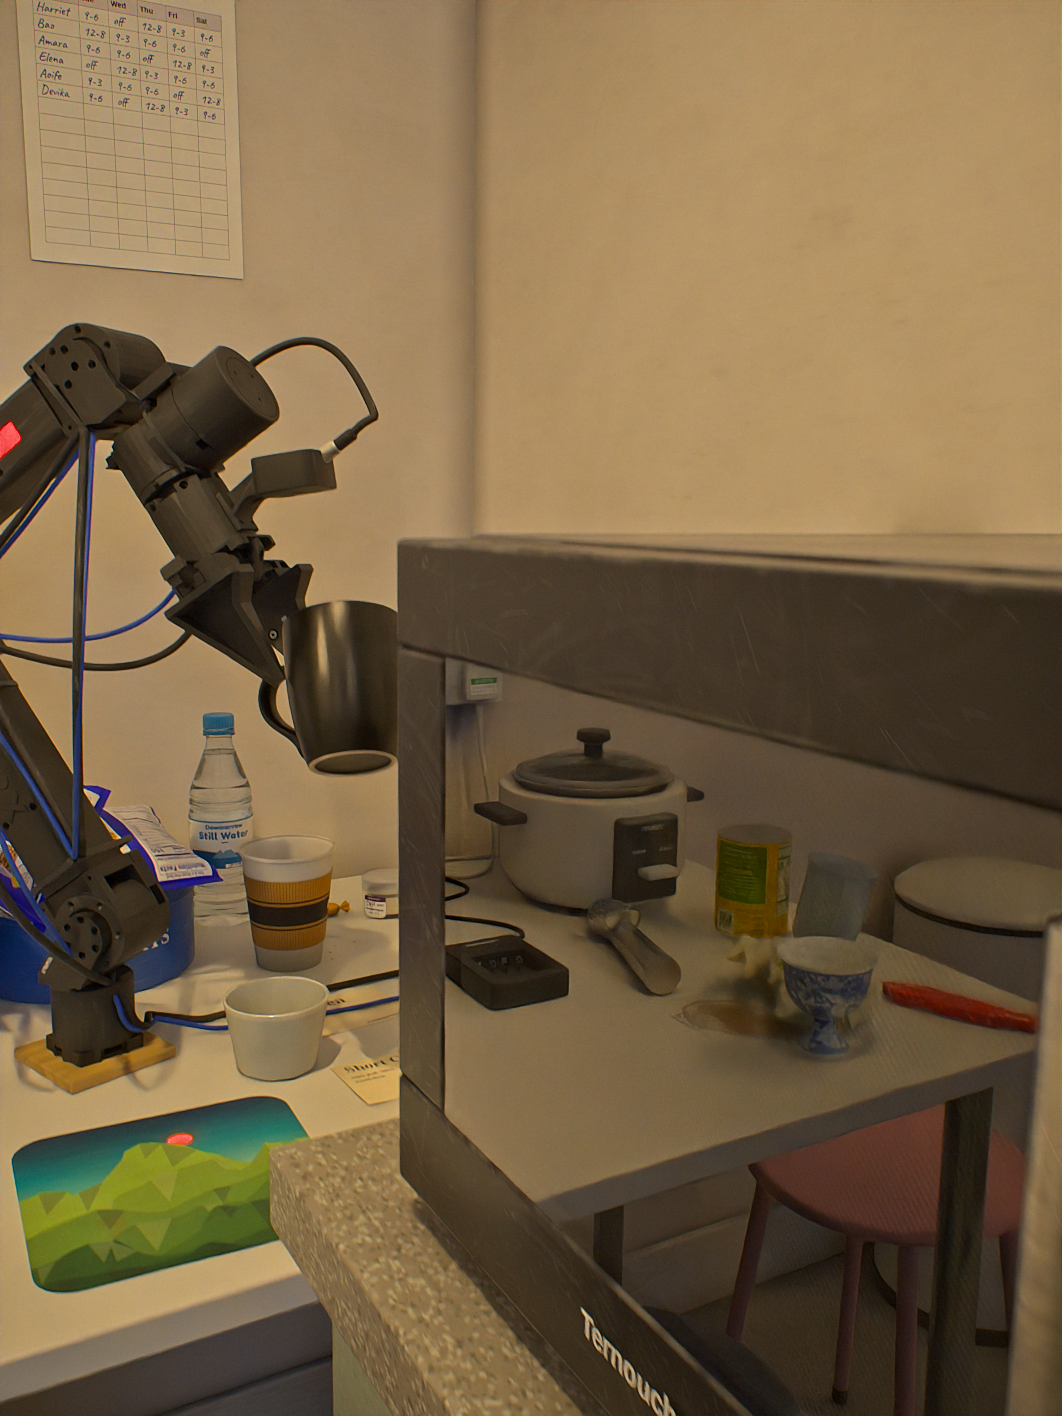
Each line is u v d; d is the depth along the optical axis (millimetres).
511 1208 448
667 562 342
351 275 1379
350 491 1414
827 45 941
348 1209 540
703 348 1094
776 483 1023
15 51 1185
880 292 912
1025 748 243
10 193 1200
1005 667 246
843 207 938
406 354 1425
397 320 1413
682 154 1101
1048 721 238
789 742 304
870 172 912
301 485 837
